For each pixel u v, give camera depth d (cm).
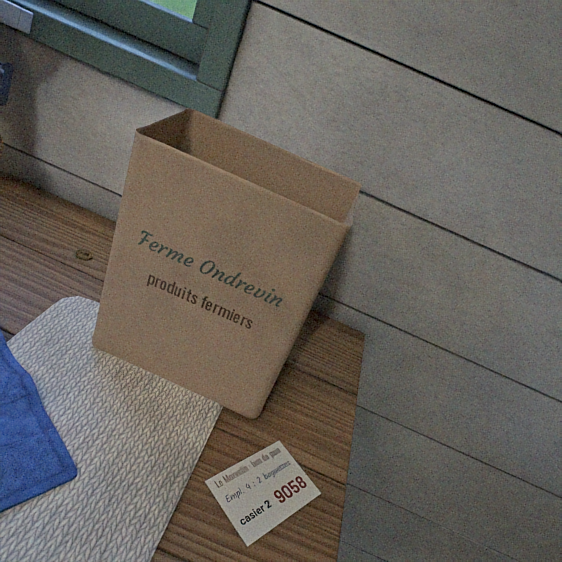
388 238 69.4
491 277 68.7
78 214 75.4
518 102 58.2
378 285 73.0
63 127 72.5
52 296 59.0
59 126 72.5
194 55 70.1
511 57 56.3
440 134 61.8
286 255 44.1
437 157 63.1
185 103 65.7
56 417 45.8
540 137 59.5
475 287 69.9
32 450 42.0
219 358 51.3
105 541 38.6
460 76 58.3
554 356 72.1
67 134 72.9
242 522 44.0
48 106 71.5
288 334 47.9
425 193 65.5
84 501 40.5
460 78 58.4
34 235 67.3
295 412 57.6
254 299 47.0
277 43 61.1
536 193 62.5
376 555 100.8
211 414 52.6
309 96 63.1
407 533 95.9
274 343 48.8
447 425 81.9
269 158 53.6
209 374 52.6
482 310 71.2
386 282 72.5
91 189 76.3
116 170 73.8
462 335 73.8
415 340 75.9
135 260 48.0
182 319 50.0
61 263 64.6
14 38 68.0
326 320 75.9
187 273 47.3
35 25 65.3
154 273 48.2
